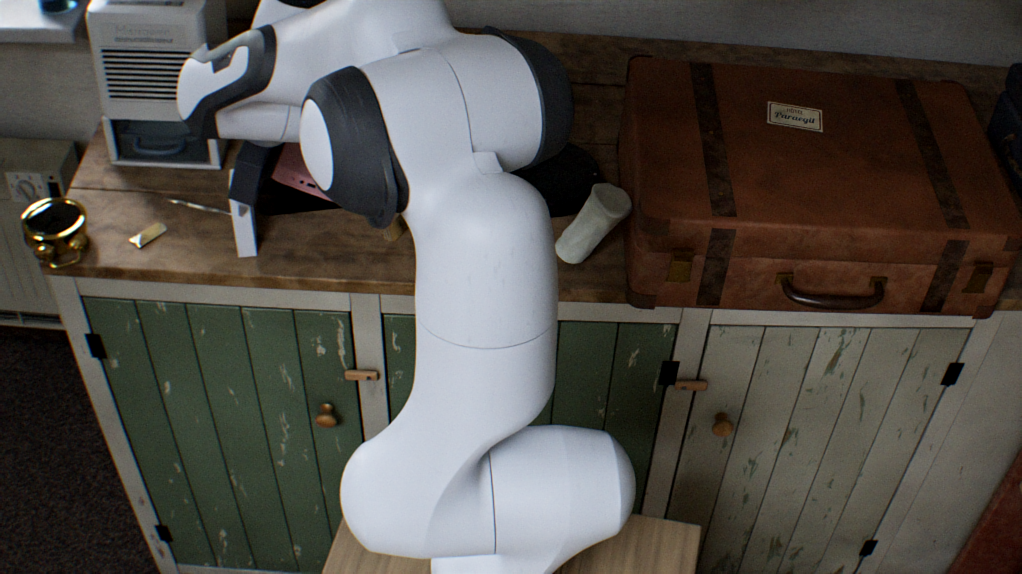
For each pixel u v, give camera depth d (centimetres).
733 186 139.3
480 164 81.3
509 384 82.7
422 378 84.3
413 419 86.4
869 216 139.2
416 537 87.7
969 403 172.9
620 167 159.4
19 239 183.5
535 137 85.4
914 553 202.3
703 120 148.3
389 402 173.0
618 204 140.2
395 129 77.6
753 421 168.2
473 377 81.6
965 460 183.6
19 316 196.2
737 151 144.8
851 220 138.1
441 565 99.2
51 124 183.5
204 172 146.5
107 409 150.5
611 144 166.3
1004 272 145.2
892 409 170.9
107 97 136.1
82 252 131.0
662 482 175.9
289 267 136.4
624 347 153.7
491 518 88.9
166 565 179.5
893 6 192.1
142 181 142.8
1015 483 177.8
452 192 79.1
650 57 158.3
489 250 77.6
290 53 93.6
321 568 183.5
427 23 86.6
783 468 177.5
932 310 148.1
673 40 190.2
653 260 136.8
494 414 83.5
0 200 177.3
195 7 131.6
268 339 144.6
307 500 169.6
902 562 204.0
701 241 135.6
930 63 198.7
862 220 138.4
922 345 161.6
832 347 159.2
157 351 143.8
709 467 174.8
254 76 95.0
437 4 87.9
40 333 215.6
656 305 142.0
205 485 164.8
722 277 139.7
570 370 155.6
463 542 89.1
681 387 159.1
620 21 187.4
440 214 78.3
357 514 87.2
